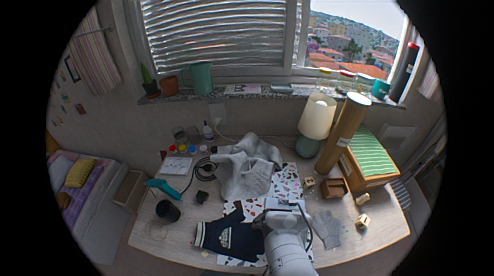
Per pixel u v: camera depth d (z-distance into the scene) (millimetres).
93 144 920
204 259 309
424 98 454
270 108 624
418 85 410
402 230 268
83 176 679
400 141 715
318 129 464
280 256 162
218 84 614
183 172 542
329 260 280
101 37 327
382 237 282
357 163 420
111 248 648
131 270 604
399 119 590
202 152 621
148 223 377
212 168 570
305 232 356
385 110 565
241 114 654
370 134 532
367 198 356
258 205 443
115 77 465
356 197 422
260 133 730
